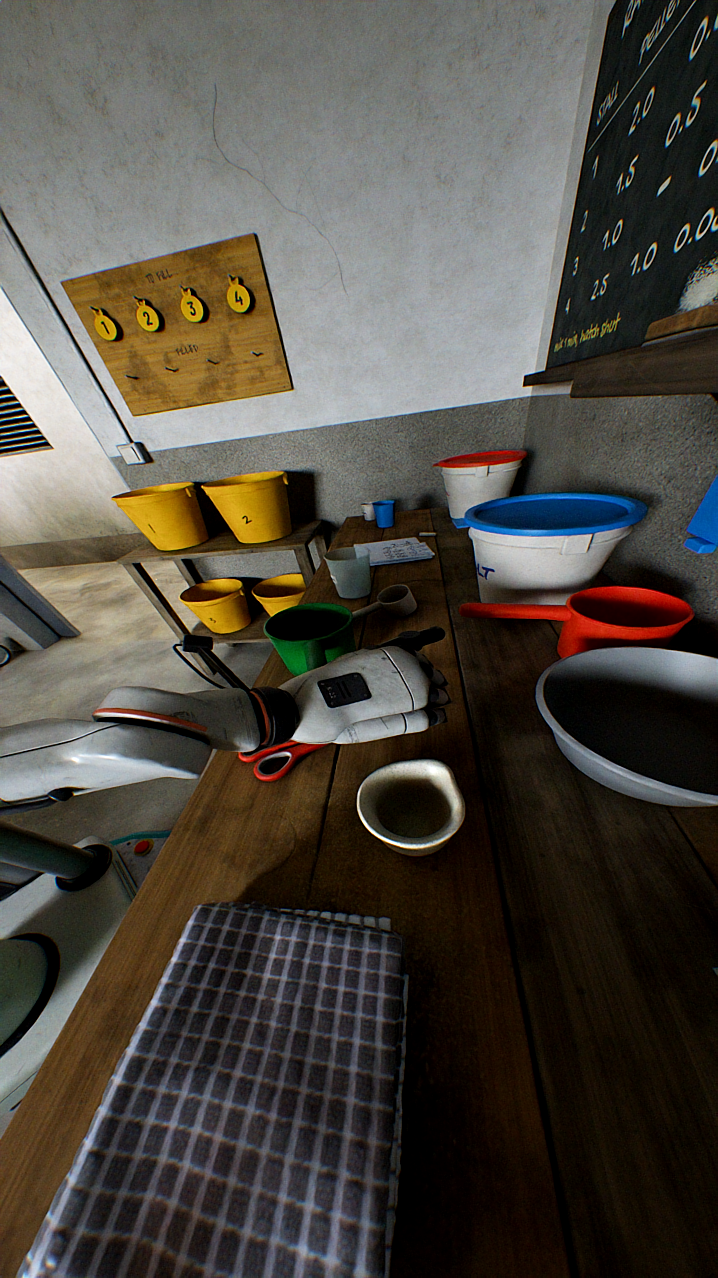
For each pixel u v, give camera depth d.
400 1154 0.187
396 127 0.798
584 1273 0.161
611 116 0.611
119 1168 0.163
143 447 1.367
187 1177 0.161
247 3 0.710
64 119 0.832
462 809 0.275
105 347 1.137
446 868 0.307
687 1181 0.176
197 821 0.374
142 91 0.795
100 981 0.272
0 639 2.395
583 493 0.593
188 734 0.250
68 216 0.945
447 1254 0.169
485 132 0.792
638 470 0.610
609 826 0.318
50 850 0.564
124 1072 0.185
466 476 1.033
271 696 0.296
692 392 0.155
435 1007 0.238
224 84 0.779
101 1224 0.152
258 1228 0.148
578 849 0.306
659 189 0.506
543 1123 0.197
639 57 0.535
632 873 0.287
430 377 1.126
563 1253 0.166
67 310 1.089
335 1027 0.197
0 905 0.610
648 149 0.525
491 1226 0.173
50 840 0.572
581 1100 0.200
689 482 0.499
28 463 3.321
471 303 0.994
